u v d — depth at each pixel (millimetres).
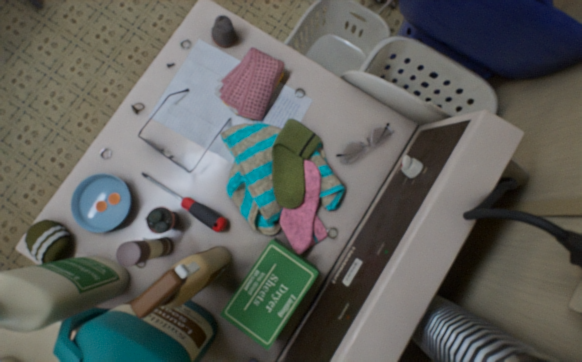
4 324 394
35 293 413
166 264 615
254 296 547
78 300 469
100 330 401
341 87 663
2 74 1644
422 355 647
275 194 598
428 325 480
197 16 686
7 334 599
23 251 620
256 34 680
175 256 617
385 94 623
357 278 515
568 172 567
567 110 680
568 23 638
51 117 1611
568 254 467
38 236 577
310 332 544
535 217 345
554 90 779
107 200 629
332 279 587
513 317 492
